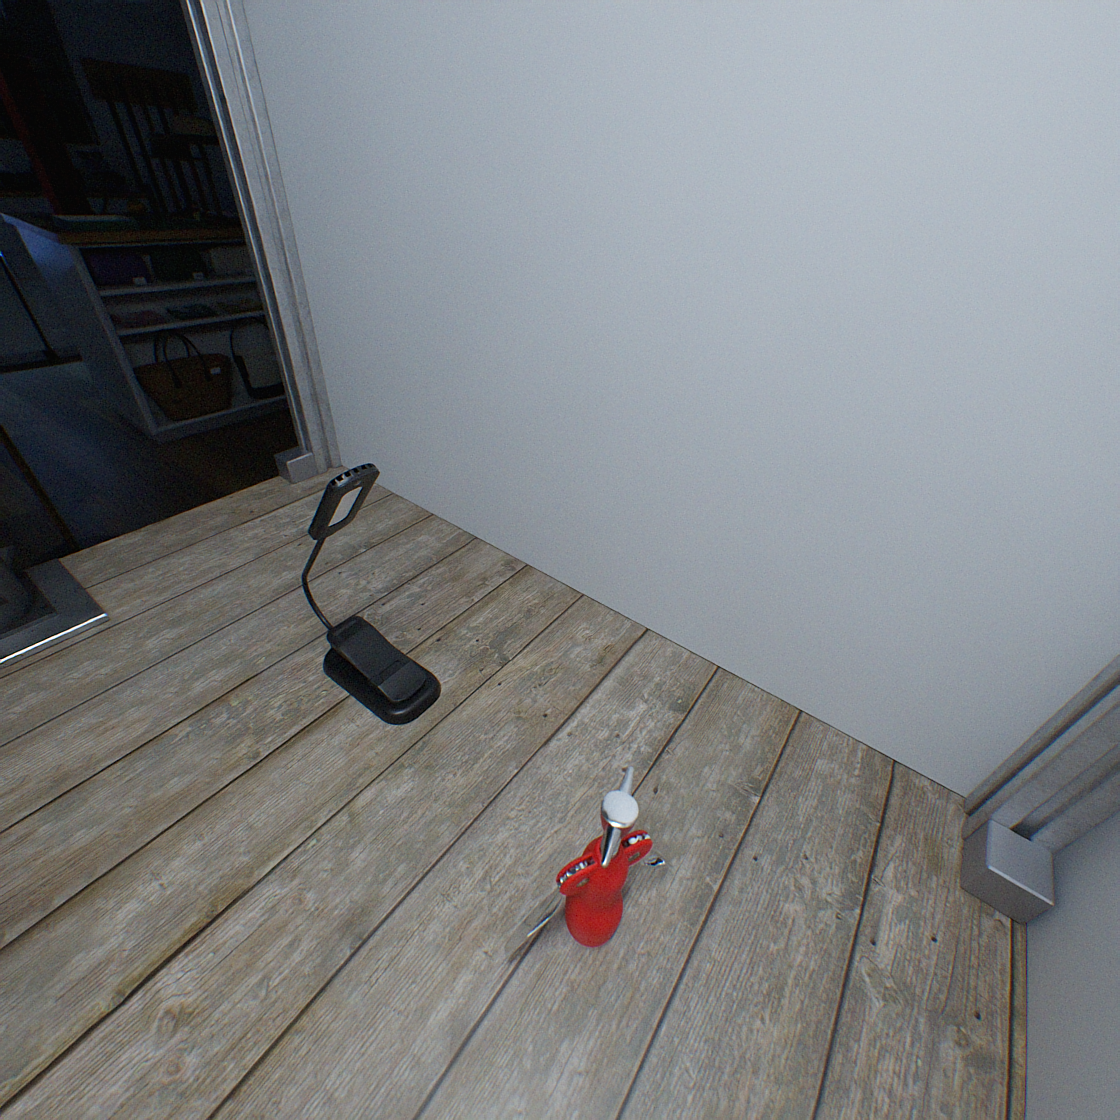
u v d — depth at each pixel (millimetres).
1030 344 275
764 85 293
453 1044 286
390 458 704
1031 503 305
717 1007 305
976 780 405
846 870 369
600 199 377
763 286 339
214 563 597
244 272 2626
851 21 262
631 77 330
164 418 2654
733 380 379
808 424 361
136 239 2189
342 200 537
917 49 253
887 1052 294
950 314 289
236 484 2351
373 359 628
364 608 553
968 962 330
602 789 408
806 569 412
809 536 398
